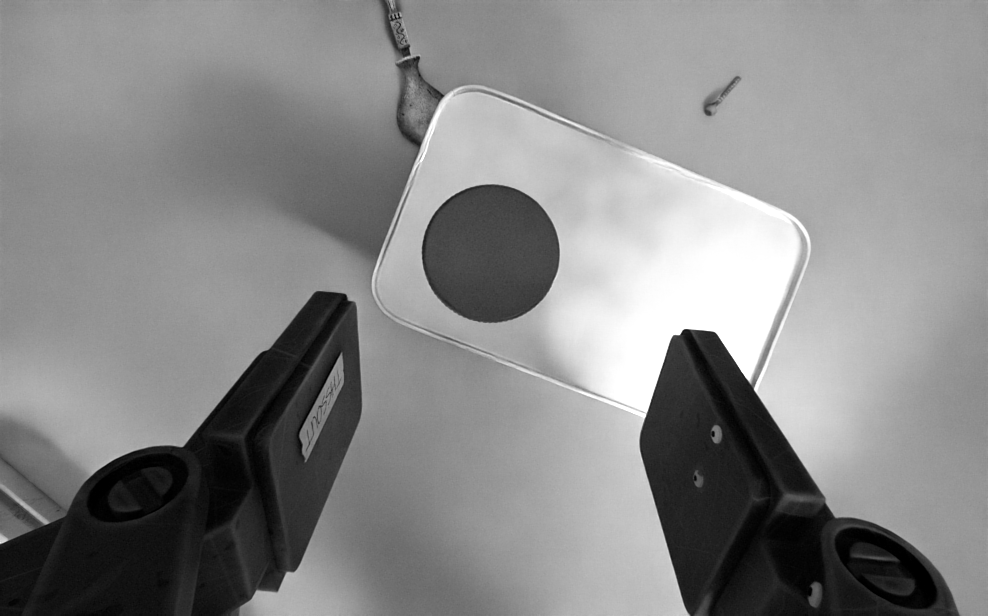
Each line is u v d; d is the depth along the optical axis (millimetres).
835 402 336
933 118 330
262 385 66
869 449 339
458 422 323
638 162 129
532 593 331
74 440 310
